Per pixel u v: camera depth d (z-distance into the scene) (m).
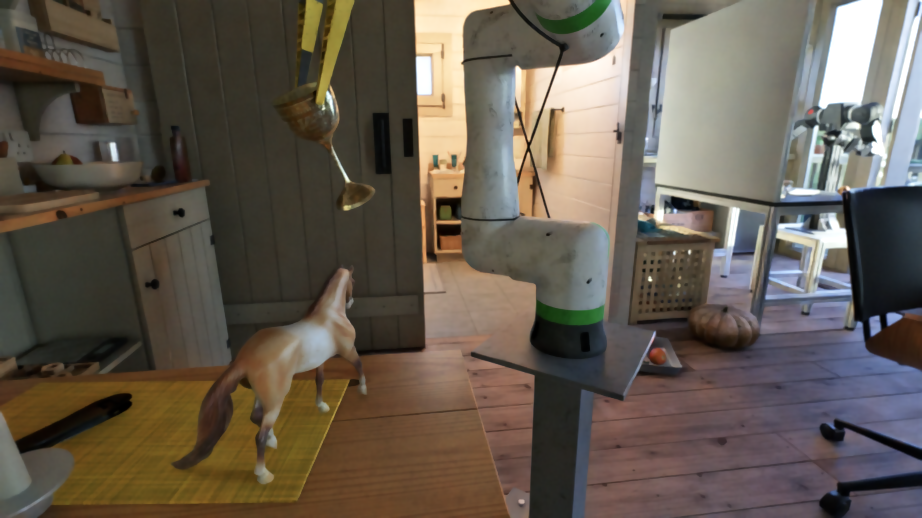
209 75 1.844
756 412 1.723
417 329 2.254
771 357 2.153
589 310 0.826
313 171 1.994
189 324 1.647
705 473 1.412
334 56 0.453
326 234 2.073
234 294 2.091
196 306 1.708
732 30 2.383
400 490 0.383
